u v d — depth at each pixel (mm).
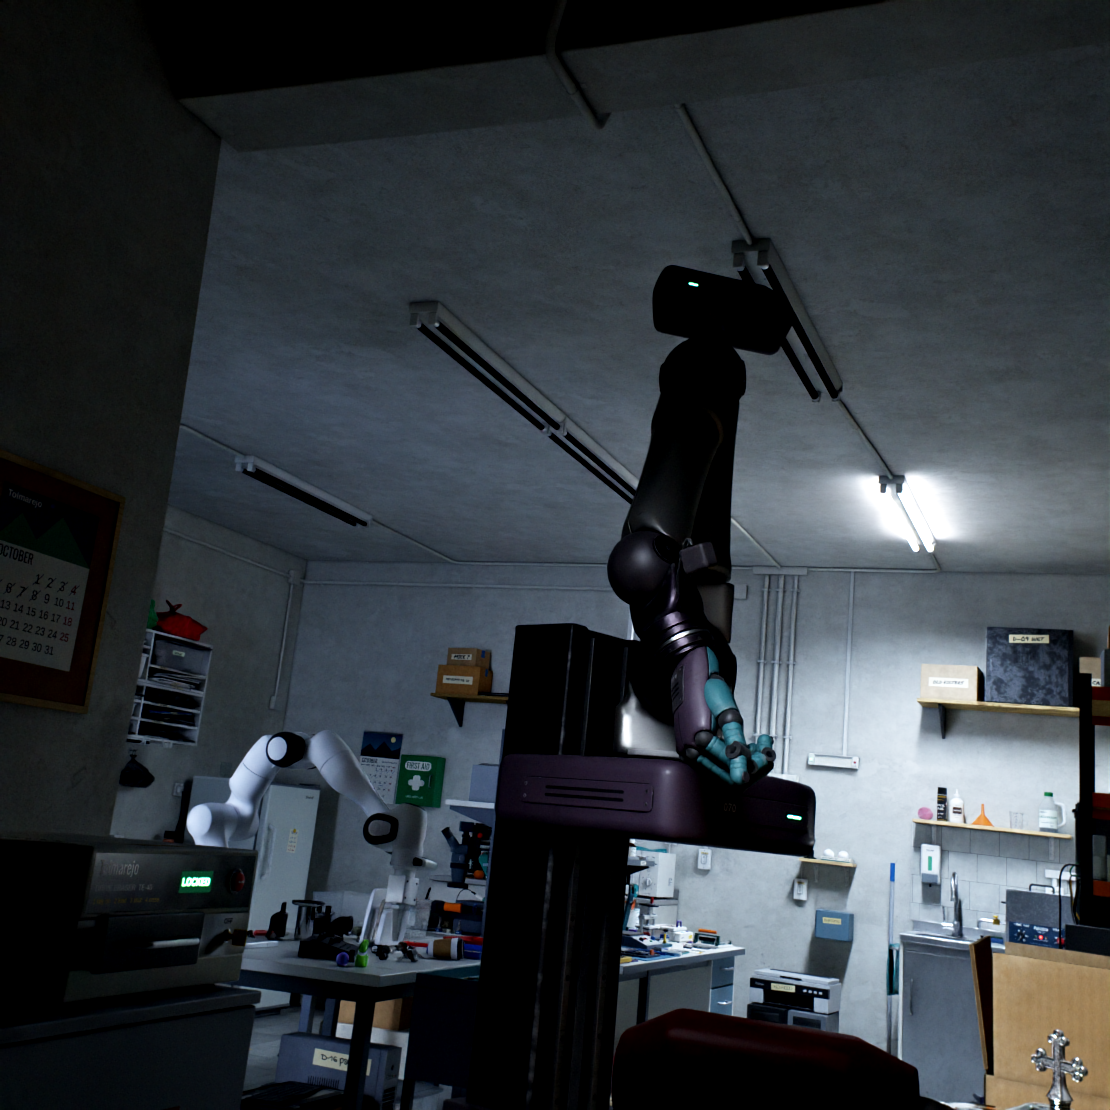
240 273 4599
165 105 2838
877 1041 7627
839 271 4124
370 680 9308
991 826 7497
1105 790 7497
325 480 7323
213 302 4890
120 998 2158
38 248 2511
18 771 2479
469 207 3934
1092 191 3550
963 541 7292
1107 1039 1129
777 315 1719
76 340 2597
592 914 1512
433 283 4505
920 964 7110
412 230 4124
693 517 1381
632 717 1469
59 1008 2017
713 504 1510
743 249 3962
